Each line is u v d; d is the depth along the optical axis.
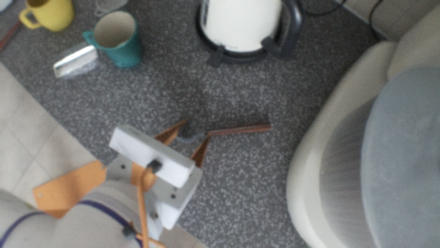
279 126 0.519
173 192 0.346
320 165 0.387
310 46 0.560
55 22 0.534
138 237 0.252
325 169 0.364
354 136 0.299
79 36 0.570
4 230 0.221
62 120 0.523
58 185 1.366
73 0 0.596
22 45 0.569
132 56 0.505
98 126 0.520
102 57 0.555
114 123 0.521
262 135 0.515
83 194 1.357
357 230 0.280
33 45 0.568
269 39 0.489
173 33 0.567
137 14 0.580
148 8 0.584
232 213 0.482
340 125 0.379
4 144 1.431
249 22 0.440
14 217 0.236
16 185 1.373
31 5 0.502
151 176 0.297
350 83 0.449
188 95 0.534
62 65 0.545
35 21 0.585
